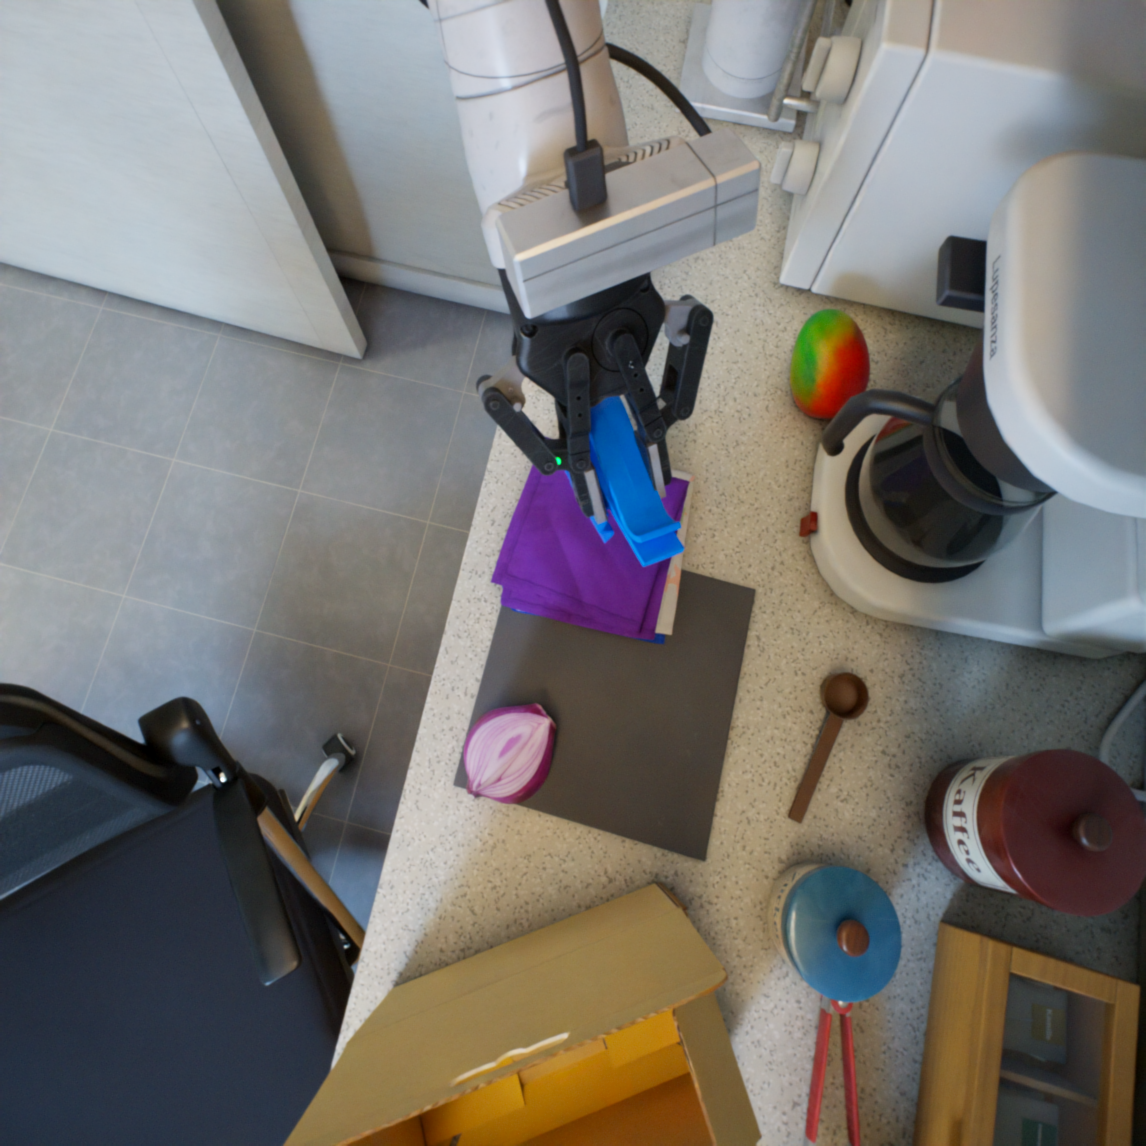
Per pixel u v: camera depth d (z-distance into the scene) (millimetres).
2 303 1777
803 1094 570
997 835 509
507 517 684
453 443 1684
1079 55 483
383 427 1694
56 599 1602
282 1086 922
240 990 951
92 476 1670
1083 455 370
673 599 647
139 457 1680
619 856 612
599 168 241
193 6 944
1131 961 591
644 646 650
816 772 616
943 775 614
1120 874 495
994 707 640
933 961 592
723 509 684
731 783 626
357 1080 397
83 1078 928
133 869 1006
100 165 1316
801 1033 580
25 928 990
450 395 1712
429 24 1124
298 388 1719
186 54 1021
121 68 1081
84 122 1218
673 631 653
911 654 651
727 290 739
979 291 453
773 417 706
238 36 1231
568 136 311
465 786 623
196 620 1589
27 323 1764
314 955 973
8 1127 918
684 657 648
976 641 653
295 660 1567
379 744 1524
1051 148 525
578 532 663
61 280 1792
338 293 1529
